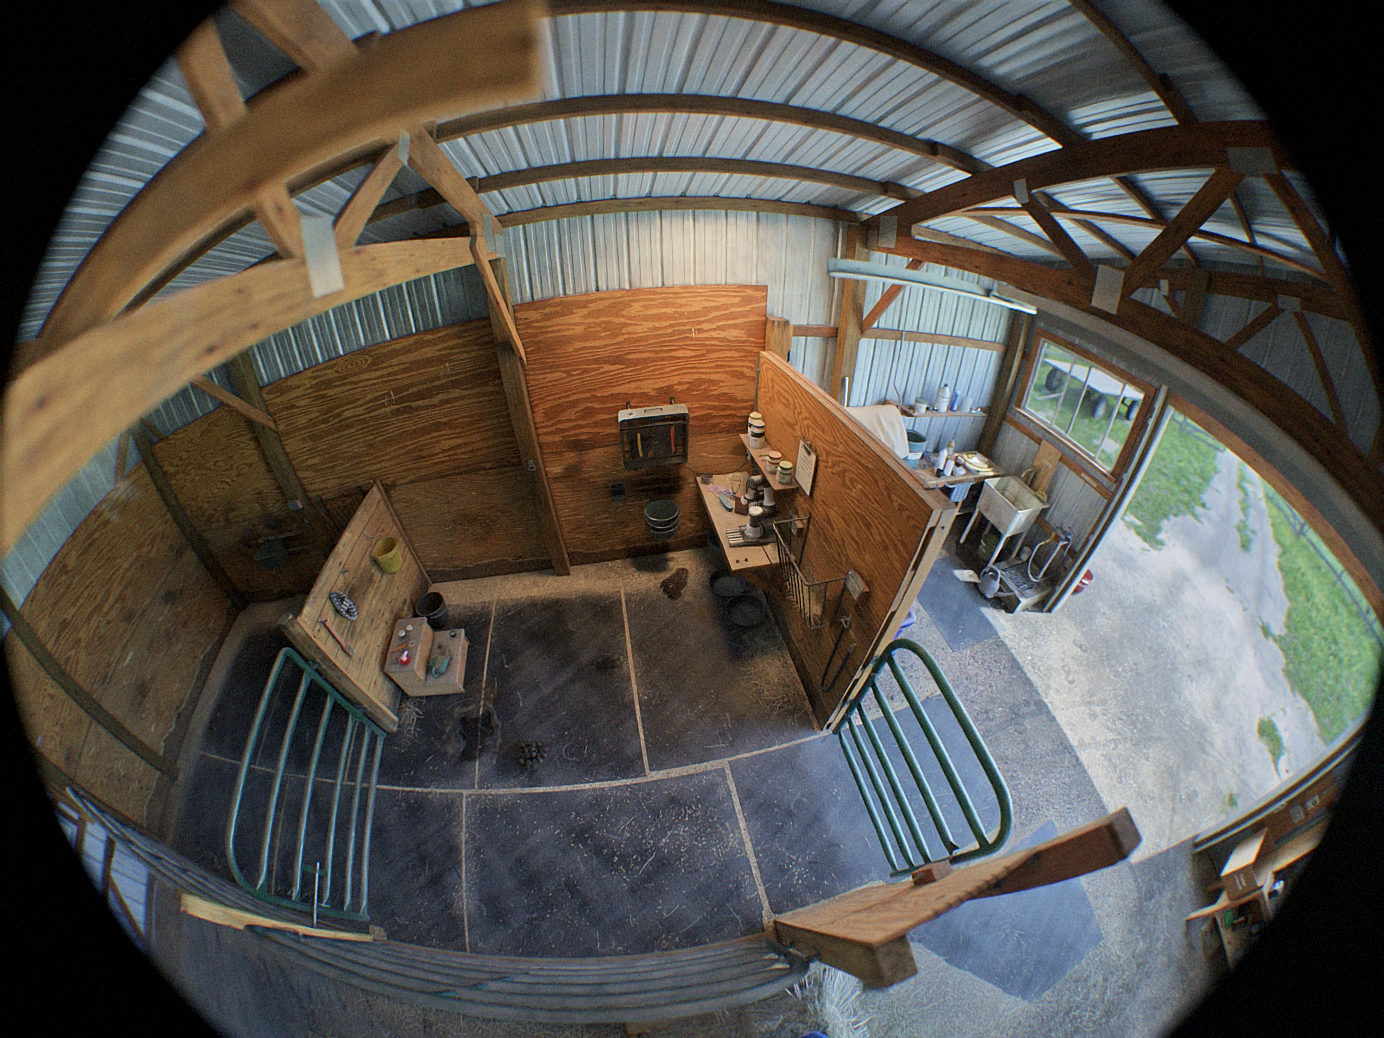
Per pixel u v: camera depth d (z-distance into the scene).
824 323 3.013
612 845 2.028
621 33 0.678
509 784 2.294
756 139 1.489
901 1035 0.857
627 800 2.274
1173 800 1.364
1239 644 2.171
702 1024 0.992
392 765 2.244
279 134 0.113
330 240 0.560
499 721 2.671
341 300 0.657
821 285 2.801
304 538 2.940
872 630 1.904
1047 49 0.361
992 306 3.084
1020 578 3.457
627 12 0.579
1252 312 0.762
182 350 0.244
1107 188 0.997
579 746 2.569
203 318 0.272
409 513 3.198
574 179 1.806
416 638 2.732
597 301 2.546
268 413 2.217
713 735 2.658
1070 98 0.536
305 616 1.811
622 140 1.422
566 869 1.874
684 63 0.880
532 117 1.004
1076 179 0.831
